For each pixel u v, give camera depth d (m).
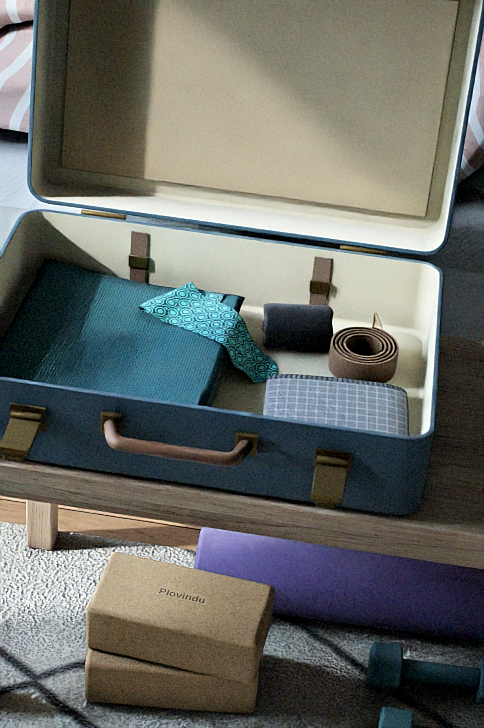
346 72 1.894
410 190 1.947
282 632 2.126
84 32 1.915
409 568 2.097
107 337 1.851
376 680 2.018
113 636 1.943
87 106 1.954
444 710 2.027
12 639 2.076
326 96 1.910
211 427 1.632
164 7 1.889
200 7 1.883
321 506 1.588
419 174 1.936
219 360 1.816
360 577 2.088
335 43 1.880
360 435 1.610
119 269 1.979
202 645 1.915
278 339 1.887
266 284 1.960
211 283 1.971
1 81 2.142
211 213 1.964
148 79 1.930
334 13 1.865
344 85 1.901
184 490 1.684
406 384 1.869
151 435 1.650
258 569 2.092
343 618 2.108
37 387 1.635
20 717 1.962
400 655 2.026
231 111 1.933
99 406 1.637
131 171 1.984
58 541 2.248
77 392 1.631
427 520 1.673
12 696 1.990
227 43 1.898
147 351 1.831
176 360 1.813
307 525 1.684
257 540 2.119
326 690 2.042
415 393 1.854
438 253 2.026
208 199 1.995
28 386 1.635
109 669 1.951
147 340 1.851
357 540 1.727
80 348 1.823
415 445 1.610
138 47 1.914
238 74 1.912
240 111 1.932
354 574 2.089
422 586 2.083
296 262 1.935
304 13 1.870
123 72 1.930
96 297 1.918
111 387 1.756
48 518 2.191
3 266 1.861
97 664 1.950
